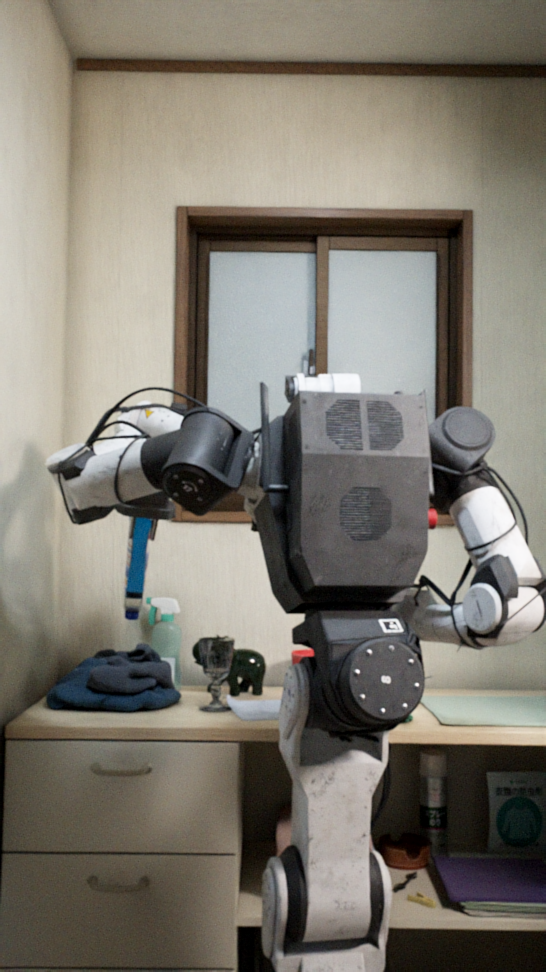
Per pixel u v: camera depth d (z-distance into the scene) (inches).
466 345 93.42
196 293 98.06
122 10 86.05
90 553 92.70
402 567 55.06
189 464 56.97
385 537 54.89
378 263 97.56
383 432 60.76
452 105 95.13
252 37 90.35
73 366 93.64
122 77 95.15
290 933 58.61
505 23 87.39
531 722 75.05
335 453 54.40
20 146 76.12
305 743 59.71
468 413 61.80
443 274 97.16
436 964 90.01
